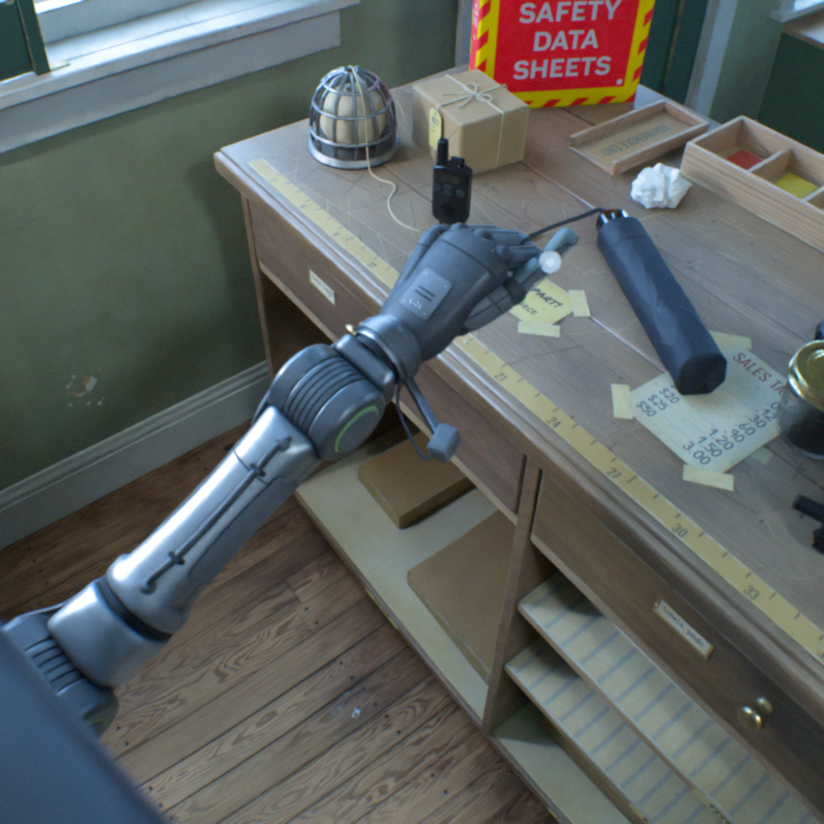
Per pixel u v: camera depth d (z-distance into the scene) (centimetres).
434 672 143.2
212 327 177.0
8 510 166.8
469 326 70.9
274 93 154.3
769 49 262.9
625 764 105.9
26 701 12.8
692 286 95.5
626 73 125.2
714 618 67.0
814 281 96.5
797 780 70.9
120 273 154.7
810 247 101.5
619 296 94.0
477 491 171.1
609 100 127.9
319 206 106.6
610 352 87.2
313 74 157.4
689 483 74.7
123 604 62.0
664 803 101.7
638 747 107.6
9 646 14.3
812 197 102.3
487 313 70.6
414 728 145.9
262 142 118.6
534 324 90.2
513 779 139.1
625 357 86.7
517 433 80.5
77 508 179.2
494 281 70.1
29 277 143.1
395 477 168.1
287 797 136.2
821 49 253.0
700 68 241.4
